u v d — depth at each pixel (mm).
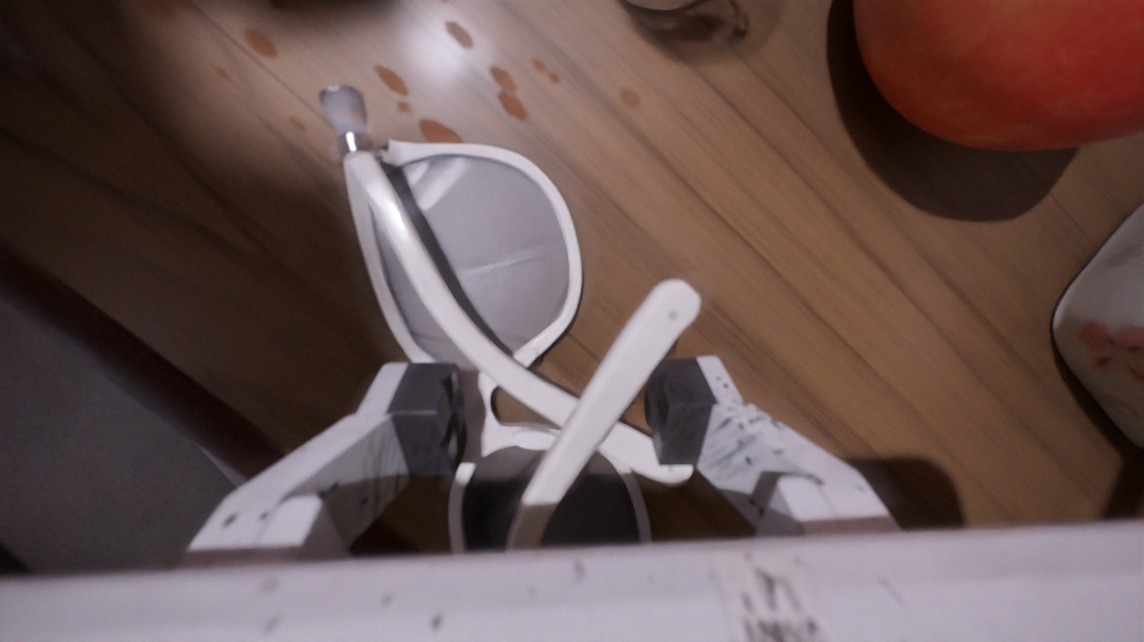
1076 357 124
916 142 121
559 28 106
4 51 90
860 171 119
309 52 98
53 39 91
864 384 121
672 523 114
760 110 114
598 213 109
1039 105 80
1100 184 130
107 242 94
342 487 68
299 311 100
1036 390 129
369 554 104
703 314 114
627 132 109
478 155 99
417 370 85
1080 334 120
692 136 112
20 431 736
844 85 117
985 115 87
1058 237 129
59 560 751
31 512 743
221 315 97
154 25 94
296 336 100
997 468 128
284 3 97
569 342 109
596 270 109
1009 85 79
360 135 82
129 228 94
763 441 70
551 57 106
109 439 756
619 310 110
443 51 102
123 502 762
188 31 95
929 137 121
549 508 74
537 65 105
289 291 99
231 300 98
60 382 742
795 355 118
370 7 100
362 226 96
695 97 111
